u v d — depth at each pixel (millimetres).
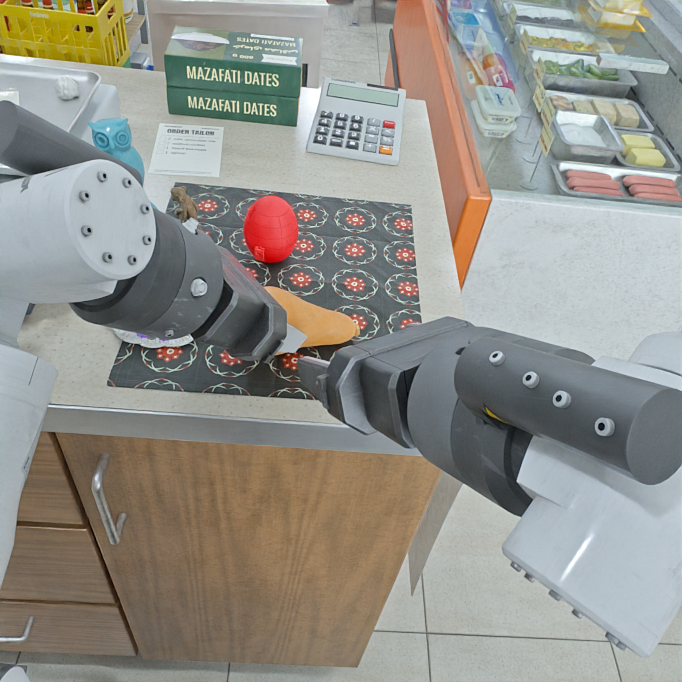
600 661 1319
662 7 1650
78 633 1042
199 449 637
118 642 1074
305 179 839
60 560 834
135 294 394
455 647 1306
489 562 1443
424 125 981
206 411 563
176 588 901
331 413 411
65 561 836
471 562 1439
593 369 233
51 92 751
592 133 1477
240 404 573
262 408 573
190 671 1221
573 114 1473
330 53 3300
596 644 1342
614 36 1809
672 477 231
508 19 1784
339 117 925
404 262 740
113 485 691
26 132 345
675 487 230
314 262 722
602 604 223
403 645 1297
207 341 477
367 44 3437
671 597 228
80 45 2239
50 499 714
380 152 882
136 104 927
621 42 1764
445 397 319
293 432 576
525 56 1763
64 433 618
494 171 1373
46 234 319
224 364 602
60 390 562
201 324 455
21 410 314
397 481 681
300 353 622
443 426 318
